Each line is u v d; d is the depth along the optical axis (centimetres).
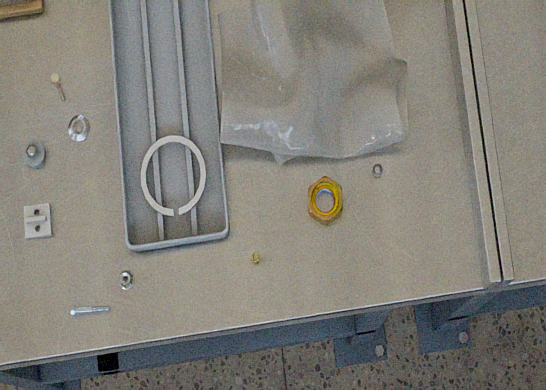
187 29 109.2
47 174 106.9
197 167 106.5
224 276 104.7
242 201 106.1
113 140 107.4
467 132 104.1
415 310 188.2
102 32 109.6
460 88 105.5
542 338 187.5
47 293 104.6
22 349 103.6
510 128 107.1
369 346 187.1
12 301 104.5
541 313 188.4
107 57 109.1
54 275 104.9
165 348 168.2
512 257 104.6
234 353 169.9
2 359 103.5
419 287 104.2
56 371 167.8
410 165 106.5
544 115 107.3
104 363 167.9
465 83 103.8
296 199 106.0
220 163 104.6
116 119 107.8
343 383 186.6
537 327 187.9
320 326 168.5
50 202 106.3
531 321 188.1
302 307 104.0
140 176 106.4
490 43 108.8
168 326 103.8
